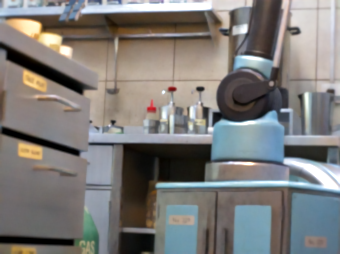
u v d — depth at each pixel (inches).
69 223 79.30
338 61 148.87
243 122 84.83
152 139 132.44
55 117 76.18
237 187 82.55
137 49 158.45
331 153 126.51
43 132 73.84
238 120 85.81
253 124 84.71
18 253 69.47
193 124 135.56
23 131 70.23
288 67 141.41
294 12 151.99
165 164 154.19
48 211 74.91
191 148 136.79
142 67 157.74
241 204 81.96
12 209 68.46
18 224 69.47
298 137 126.85
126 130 156.09
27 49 69.69
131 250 140.41
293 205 79.26
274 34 88.14
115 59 156.91
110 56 159.59
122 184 134.62
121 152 134.67
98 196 134.82
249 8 140.15
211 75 154.25
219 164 84.79
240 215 81.82
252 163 83.68
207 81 154.28
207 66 154.66
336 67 148.82
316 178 88.51
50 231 75.34
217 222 83.54
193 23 156.40
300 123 143.46
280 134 86.16
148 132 135.27
